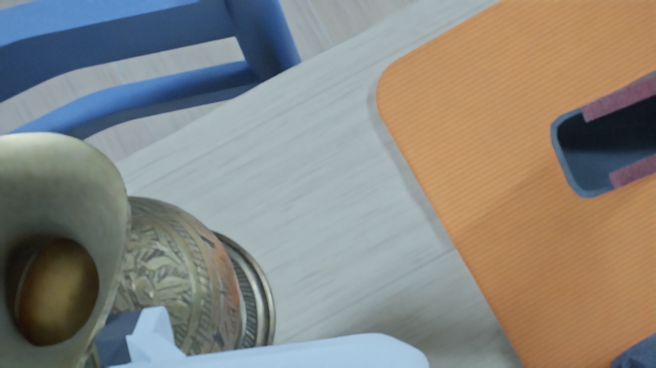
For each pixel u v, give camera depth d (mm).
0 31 453
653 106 450
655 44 497
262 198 497
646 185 494
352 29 1266
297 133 499
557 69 496
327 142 498
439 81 496
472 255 493
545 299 492
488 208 494
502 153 495
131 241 311
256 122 499
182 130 498
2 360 282
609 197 494
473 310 495
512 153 495
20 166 282
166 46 532
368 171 498
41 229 294
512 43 497
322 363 221
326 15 1267
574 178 410
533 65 496
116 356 270
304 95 499
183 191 497
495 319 495
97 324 275
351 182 498
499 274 492
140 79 1263
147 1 454
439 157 494
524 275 492
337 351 225
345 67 500
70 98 1261
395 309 495
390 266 496
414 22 501
